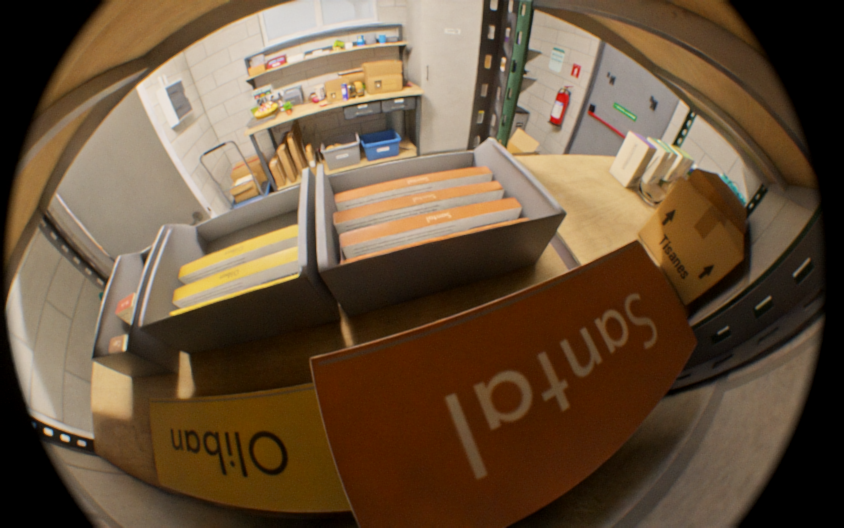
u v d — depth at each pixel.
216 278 0.210
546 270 0.271
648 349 0.082
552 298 0.102
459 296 0.254
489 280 0.264
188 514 0.064
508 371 0.084
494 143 0.273
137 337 0.132
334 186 0.323
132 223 0.527
